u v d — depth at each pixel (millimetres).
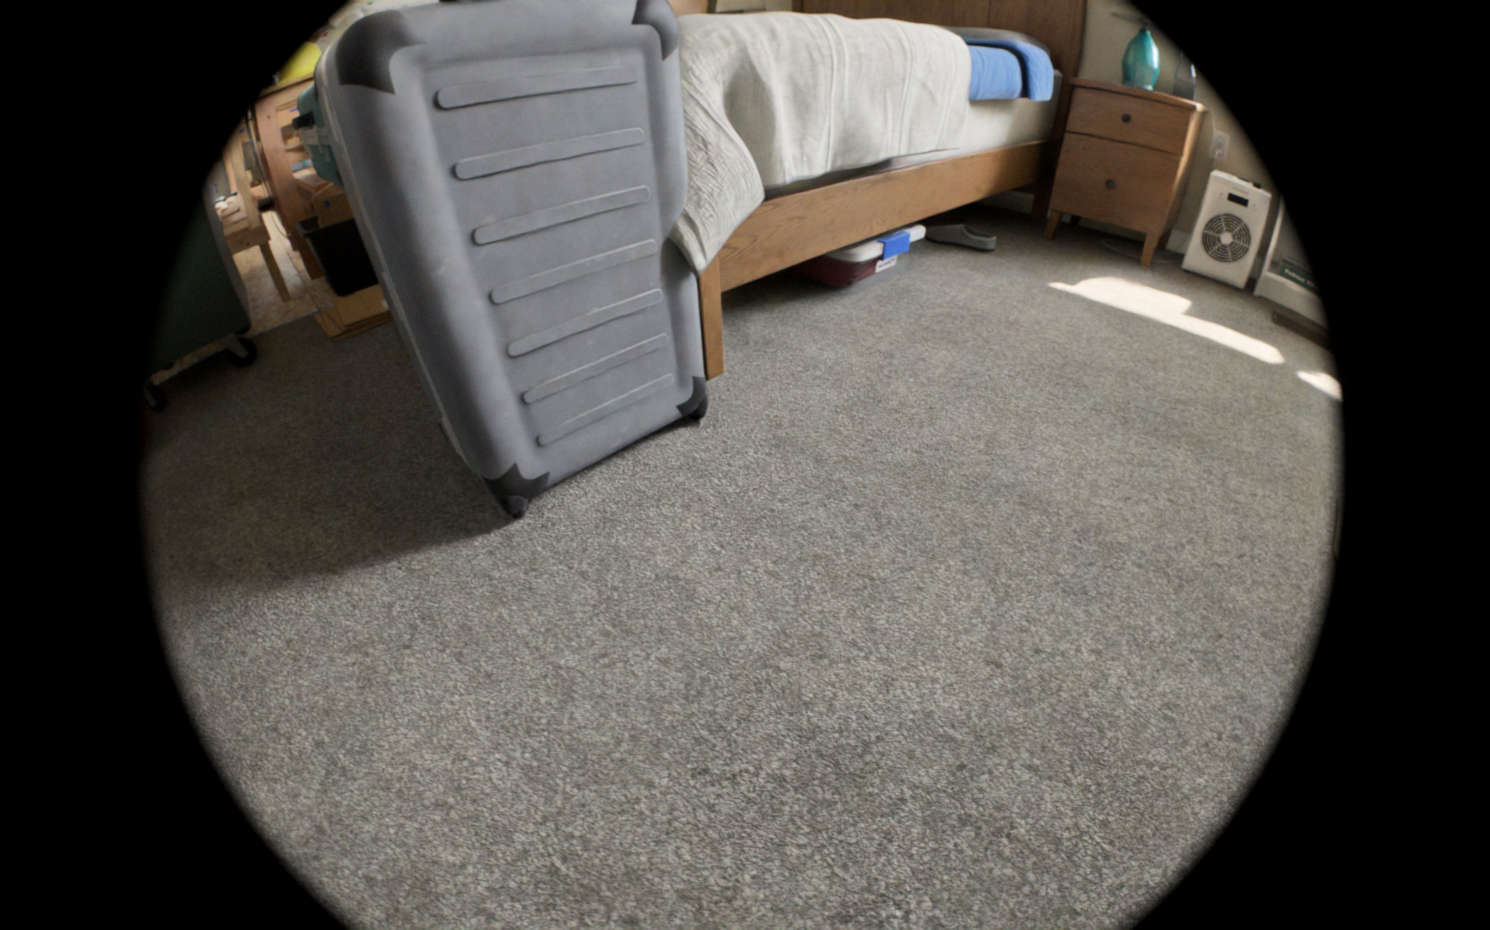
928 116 1219
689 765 563
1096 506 846
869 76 1024
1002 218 2251
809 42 886
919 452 974
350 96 466
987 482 904
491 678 648
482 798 534
